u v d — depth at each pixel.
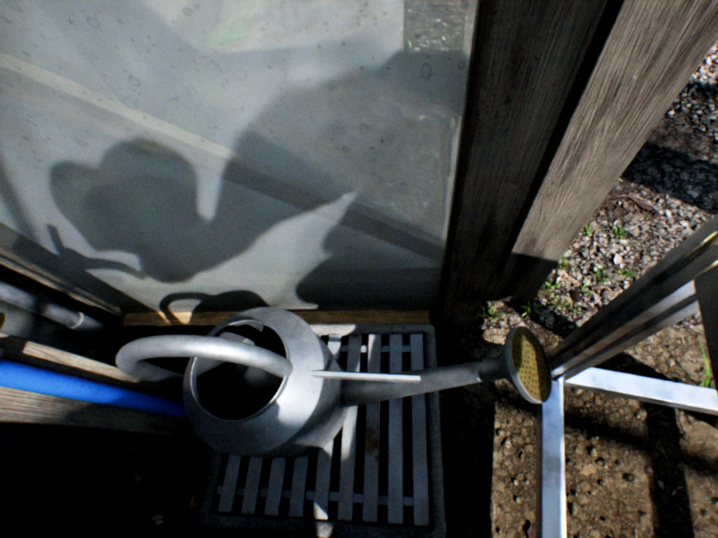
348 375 0.423
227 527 0.520
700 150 1.026
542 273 0.729
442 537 0.483
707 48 0.329
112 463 0.820
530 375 0.332
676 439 0.705
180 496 0.772
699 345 0.780
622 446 0.711
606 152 0.443
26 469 0.726
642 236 0.920
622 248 0.911
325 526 0.504
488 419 0.765
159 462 0.808
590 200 0.524
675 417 0.723
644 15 0.308
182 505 0.763
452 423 0.771
